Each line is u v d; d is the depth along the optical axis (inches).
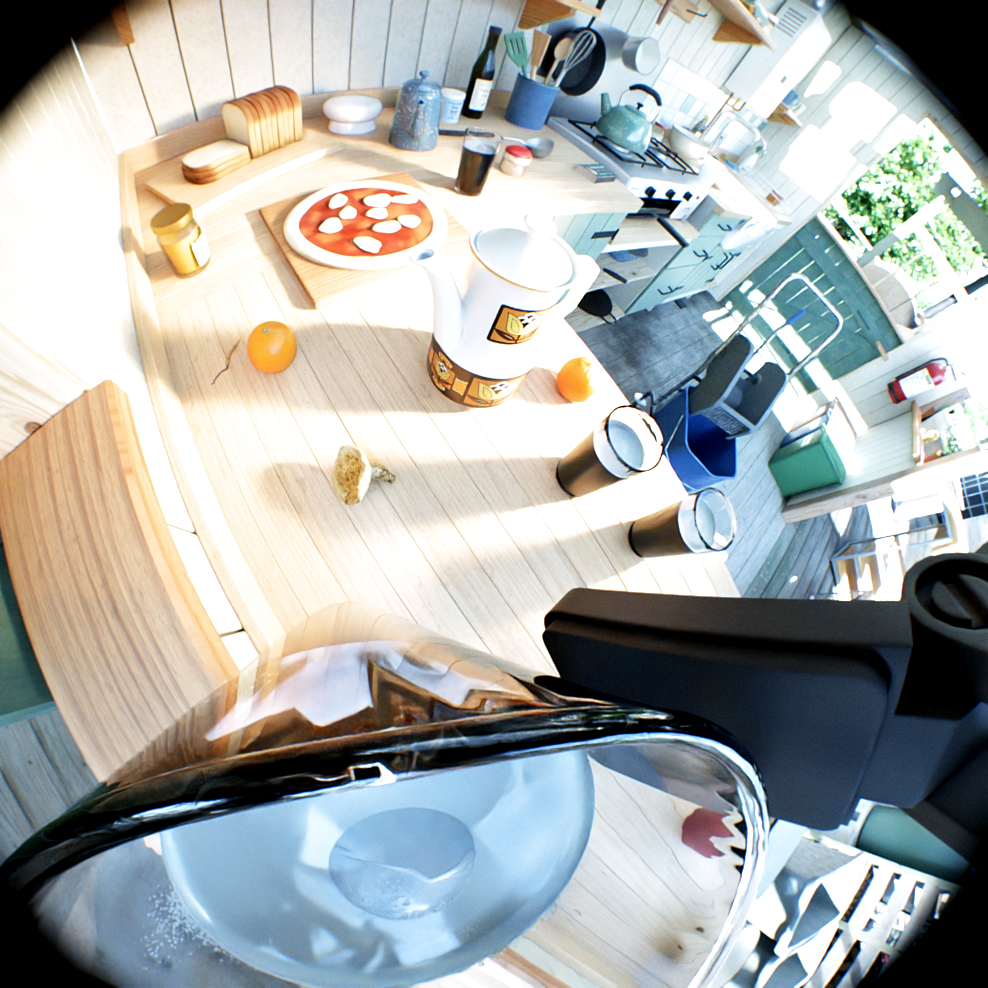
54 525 4.94
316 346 15.88
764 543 68.98
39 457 5.04
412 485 15.52
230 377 14.41
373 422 15.73
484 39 19.78
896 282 61.68
